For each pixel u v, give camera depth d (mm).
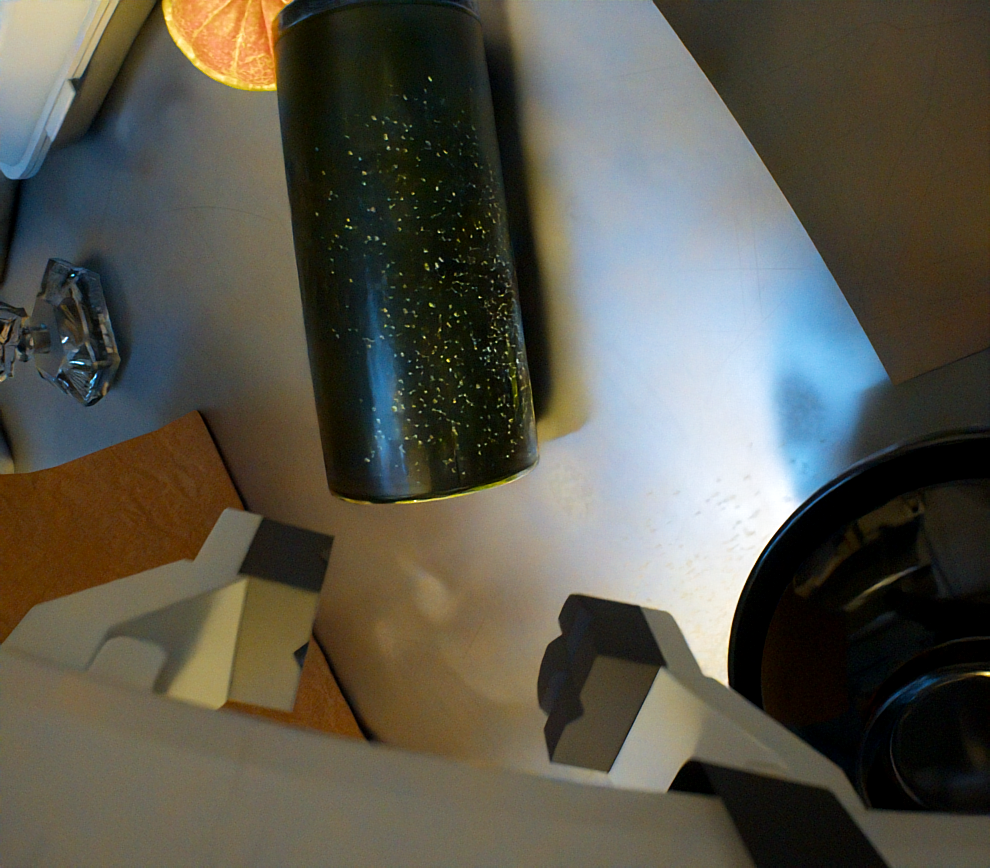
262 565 83
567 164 243
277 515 365
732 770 58
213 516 363
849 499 166
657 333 240
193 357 374
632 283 240
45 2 285
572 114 237
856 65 159
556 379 264
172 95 342
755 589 179
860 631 147
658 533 256
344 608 353
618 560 267
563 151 242
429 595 321
